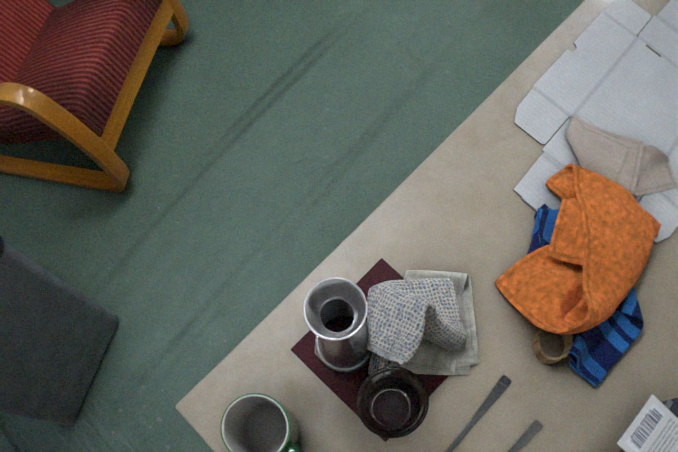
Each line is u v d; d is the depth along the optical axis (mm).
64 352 1333
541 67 888
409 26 1872
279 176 1703
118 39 1515
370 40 1860
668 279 747
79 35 1540
